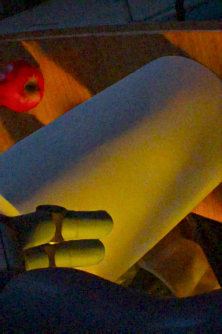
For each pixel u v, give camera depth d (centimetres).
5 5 206.2
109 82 55.8
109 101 40.5
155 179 37.1
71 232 21.4
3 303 12.5
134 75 44.6
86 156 35.5
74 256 22.4
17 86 60.9
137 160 36.7
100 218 21.8
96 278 12.3
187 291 51.7
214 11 59.0
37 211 20.7
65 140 36.6
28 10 105.4
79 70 58.6
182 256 53.6
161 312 10.7
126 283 73.6
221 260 40.9
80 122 38.3
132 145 37.1
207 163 41.0
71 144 36.2
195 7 65.5
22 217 19.8
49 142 36.6
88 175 34.7
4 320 12.3
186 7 64.6
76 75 59.5
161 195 37.5
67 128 37.9
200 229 41.8
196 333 9.7
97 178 34.8
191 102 41.2
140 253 38.3
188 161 39.4
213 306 10.0
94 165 35.2
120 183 35.4
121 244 35.3
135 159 36.7
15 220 19.3
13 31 84.4
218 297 10.3
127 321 10.7
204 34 42.7
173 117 39.7
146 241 37.8
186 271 52.5
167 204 38.2
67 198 33.3
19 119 75.5
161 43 47.0
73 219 21.4
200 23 45.1
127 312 10.9
